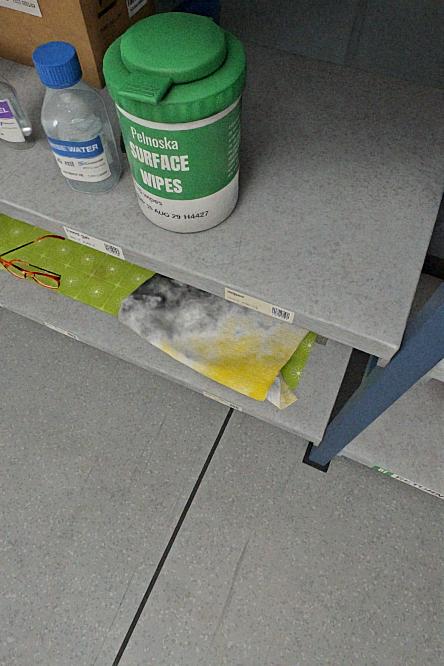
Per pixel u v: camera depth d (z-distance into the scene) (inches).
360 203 17.99
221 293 16.78
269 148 19.66
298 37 23.83
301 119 20.62
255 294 15.90
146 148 13.83
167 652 26.03
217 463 31.33
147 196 16.01
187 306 30.87
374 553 28.47
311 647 26.08
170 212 16.15
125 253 17.42
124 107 12.79
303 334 29.50
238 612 26.97
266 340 29.27
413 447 26.33
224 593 27.46
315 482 30.64
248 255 16.74
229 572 28.02
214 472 31.03
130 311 29.53
